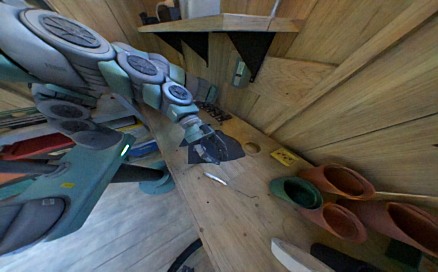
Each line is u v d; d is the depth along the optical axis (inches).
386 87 7.57
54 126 11.71
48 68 4.47
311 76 9.60
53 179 13.89
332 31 8.06
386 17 6.29
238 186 12.36
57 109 10.99
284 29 7.73
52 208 10.72
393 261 8.19
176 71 10.21
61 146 24.28
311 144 14.42
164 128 19.78
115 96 19.39
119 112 22.58
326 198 11.50
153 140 39.87
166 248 29.57
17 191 31.87
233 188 11.99
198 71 28.07
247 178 13.04
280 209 10.76
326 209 9.86
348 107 9.64
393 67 6.96
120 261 27.85
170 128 19.79
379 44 6.22
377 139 9.32
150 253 28.98
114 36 21.67
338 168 10.64
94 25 19.49
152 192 38.44
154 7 20.78
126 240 30.67
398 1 5.83
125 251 29.13
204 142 16.98
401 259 7.91
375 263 8.26
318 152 14.26
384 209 7.82
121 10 19.40
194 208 10.79
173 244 30.13
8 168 10.76
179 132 19.01
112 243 30.22
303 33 9.30
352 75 8.20
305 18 8.75
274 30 7.45
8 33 3.51
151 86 6.40
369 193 8.74
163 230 32.25
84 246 29.78
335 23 7.77
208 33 16.12
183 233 31.79
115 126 28.37
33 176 27.22
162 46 26.54
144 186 39.93
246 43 9.54
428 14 4.92
